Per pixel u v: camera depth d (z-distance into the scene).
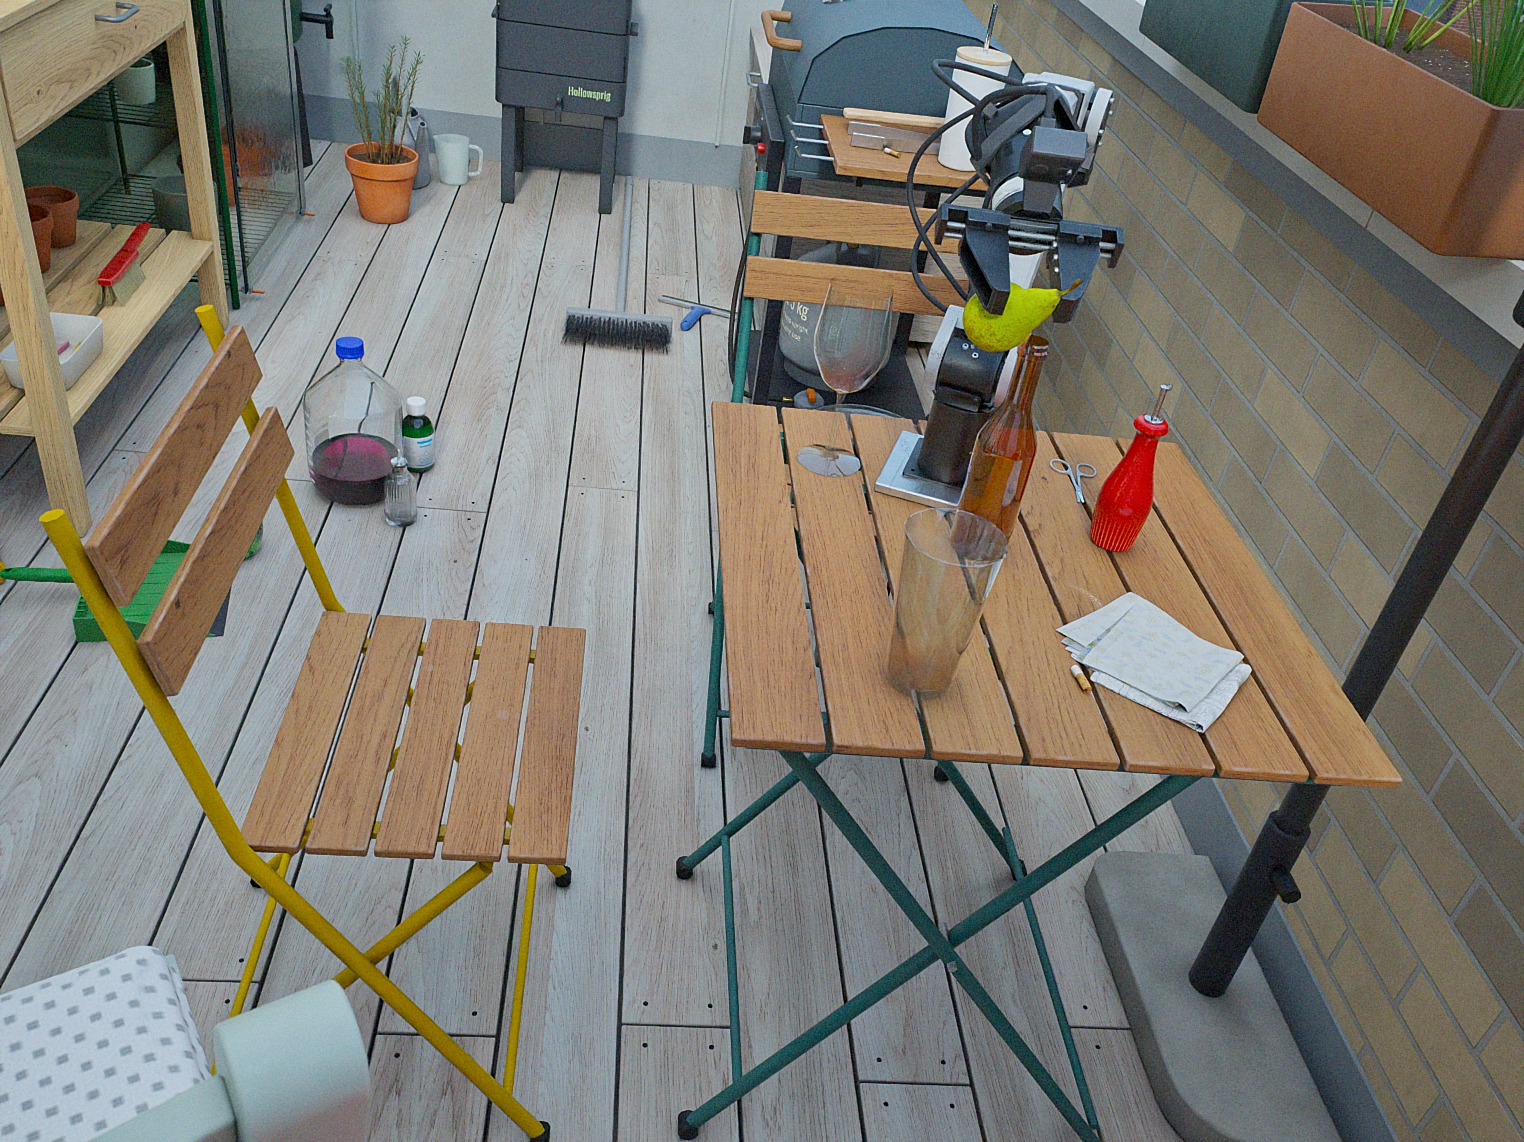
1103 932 1.800
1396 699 1.533
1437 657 1.466
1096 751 1.057
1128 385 2.389
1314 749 1.097
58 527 0.952
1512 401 1.194
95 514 2.335
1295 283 1.832
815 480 1.363
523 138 4.115
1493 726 1.369
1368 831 1.568
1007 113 1.096
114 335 2.445
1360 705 1.401
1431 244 1.339
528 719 1.363
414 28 3.993
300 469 2.546
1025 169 0.989
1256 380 1.919
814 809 1.952
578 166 4.258
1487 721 1.379
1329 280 1.746
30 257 1.996
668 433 2.865
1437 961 1.431
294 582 2.246
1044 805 2.027
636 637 2.243
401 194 3.614
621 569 2.407
